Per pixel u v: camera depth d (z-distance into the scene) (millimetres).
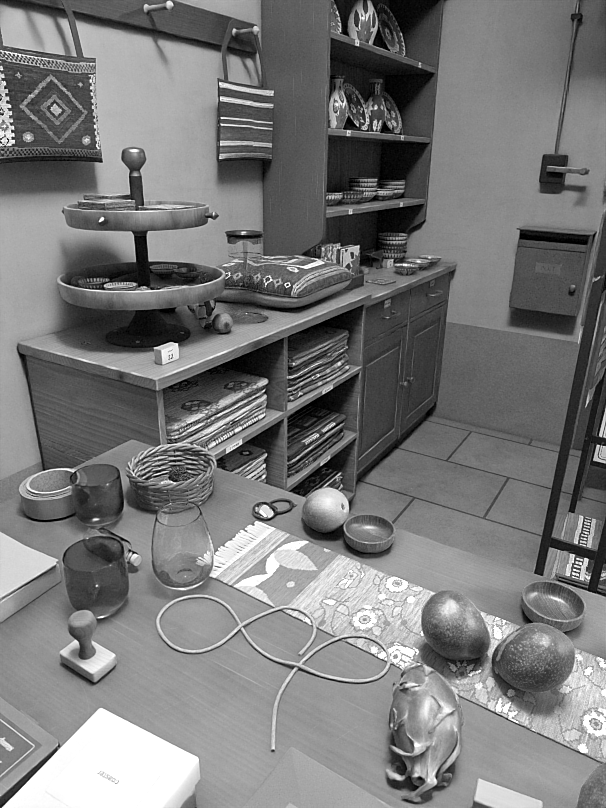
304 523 992
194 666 710
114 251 1736
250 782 578
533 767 596
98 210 1346
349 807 503
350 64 2546
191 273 1578
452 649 682
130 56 1632
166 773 518
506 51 2615
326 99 2020
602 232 1215
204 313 1681
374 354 2438
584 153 2590
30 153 1372
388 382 2639
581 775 587
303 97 2056
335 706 662
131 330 1549
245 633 756
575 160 2617
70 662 692
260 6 2031
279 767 536
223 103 1878
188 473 1131
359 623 778
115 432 1450
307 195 2171
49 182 1511
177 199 1904
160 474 1118
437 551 927
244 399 1672
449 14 2683
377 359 2486
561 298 2710
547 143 2652
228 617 787
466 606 691
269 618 787
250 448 1848
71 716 642
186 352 1469
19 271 1495
